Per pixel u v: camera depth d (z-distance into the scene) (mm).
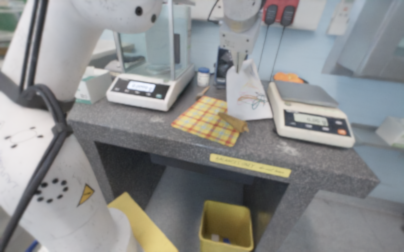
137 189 977
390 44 610
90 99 568
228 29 376
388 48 617
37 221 167
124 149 783
